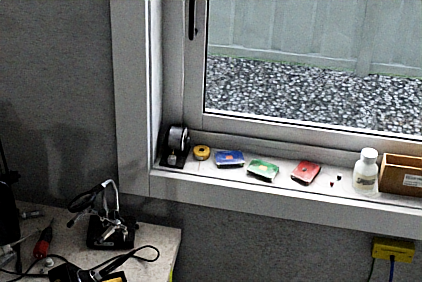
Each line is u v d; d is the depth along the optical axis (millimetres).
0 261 1339
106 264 1344
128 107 1311
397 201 1298
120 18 1207
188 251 1512
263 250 1451
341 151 1370
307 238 1400
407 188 1299
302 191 1335
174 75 1375
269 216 1394
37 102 1388
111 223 1407
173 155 1397
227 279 1529
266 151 1419
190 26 1264
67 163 1460
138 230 1421
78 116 1380
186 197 1400
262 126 1396
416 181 1285
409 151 1337
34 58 1328
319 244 1400
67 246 1386
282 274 1476
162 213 1468
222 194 1370
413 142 1324
